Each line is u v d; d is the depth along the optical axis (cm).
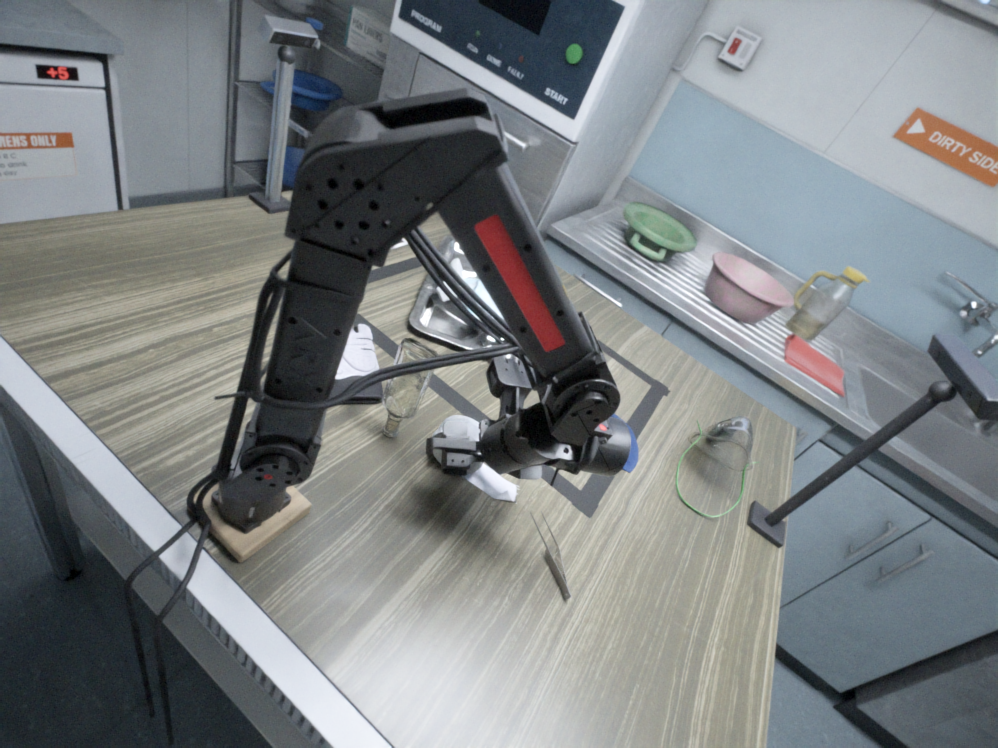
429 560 55.2
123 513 47.1
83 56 123.5
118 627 111.0
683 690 55.4
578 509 69.1
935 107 137.3
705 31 156.2
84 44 118.3
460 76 141.7
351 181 26.0
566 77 126.0
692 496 80.6
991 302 142.3
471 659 49.2
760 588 71.4
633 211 160.7
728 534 77.2
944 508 125.5
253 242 85.5
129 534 49.2
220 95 212.4
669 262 161.1
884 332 162.6
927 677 142.2
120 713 101.1
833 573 145.3
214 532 47.9
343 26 208.5
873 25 137.0
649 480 79.5
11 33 107.3
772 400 134.4
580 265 146.8
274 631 44.8
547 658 52.2
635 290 139.4
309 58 230.0
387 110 29.5
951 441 153.9
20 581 110.4
